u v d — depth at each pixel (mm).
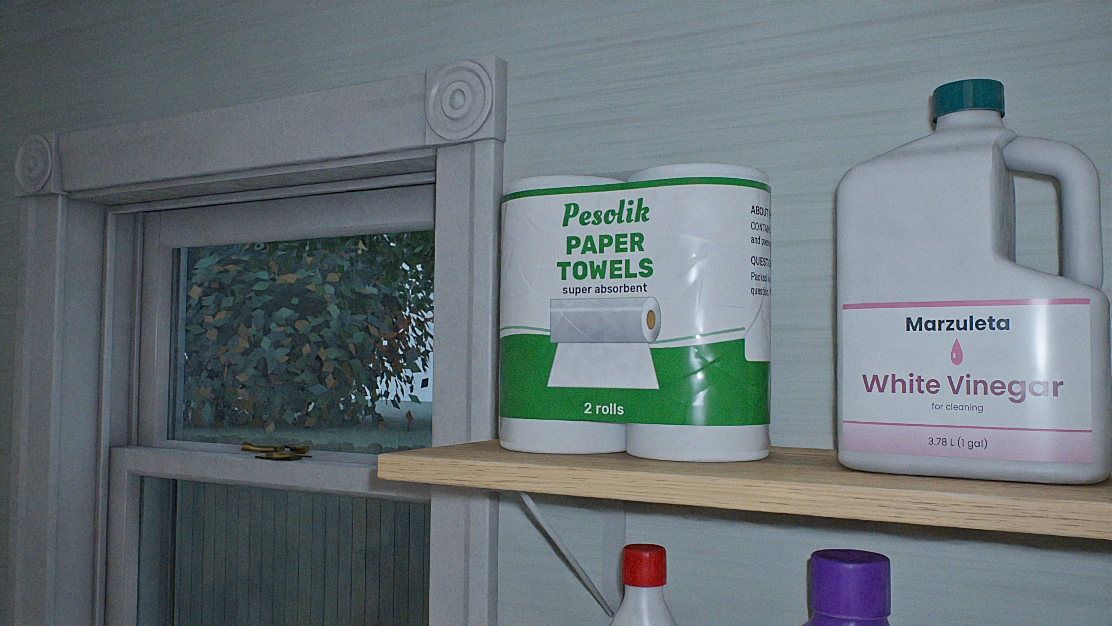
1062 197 631
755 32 880
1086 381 576
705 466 674
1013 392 591
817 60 851
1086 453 574
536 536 965
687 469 653
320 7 1138
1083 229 617
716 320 702
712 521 878
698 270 704
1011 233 663
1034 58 767
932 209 622
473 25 1031
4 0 1449
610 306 734
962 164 615
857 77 834
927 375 619
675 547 894
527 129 992
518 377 767
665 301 711
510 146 1001
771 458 737
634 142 933
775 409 855
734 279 706
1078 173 620
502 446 792
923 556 790
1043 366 583
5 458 1393
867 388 641
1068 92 754
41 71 1395
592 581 933
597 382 736
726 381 701
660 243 715
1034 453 583
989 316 600
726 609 867
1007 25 778
